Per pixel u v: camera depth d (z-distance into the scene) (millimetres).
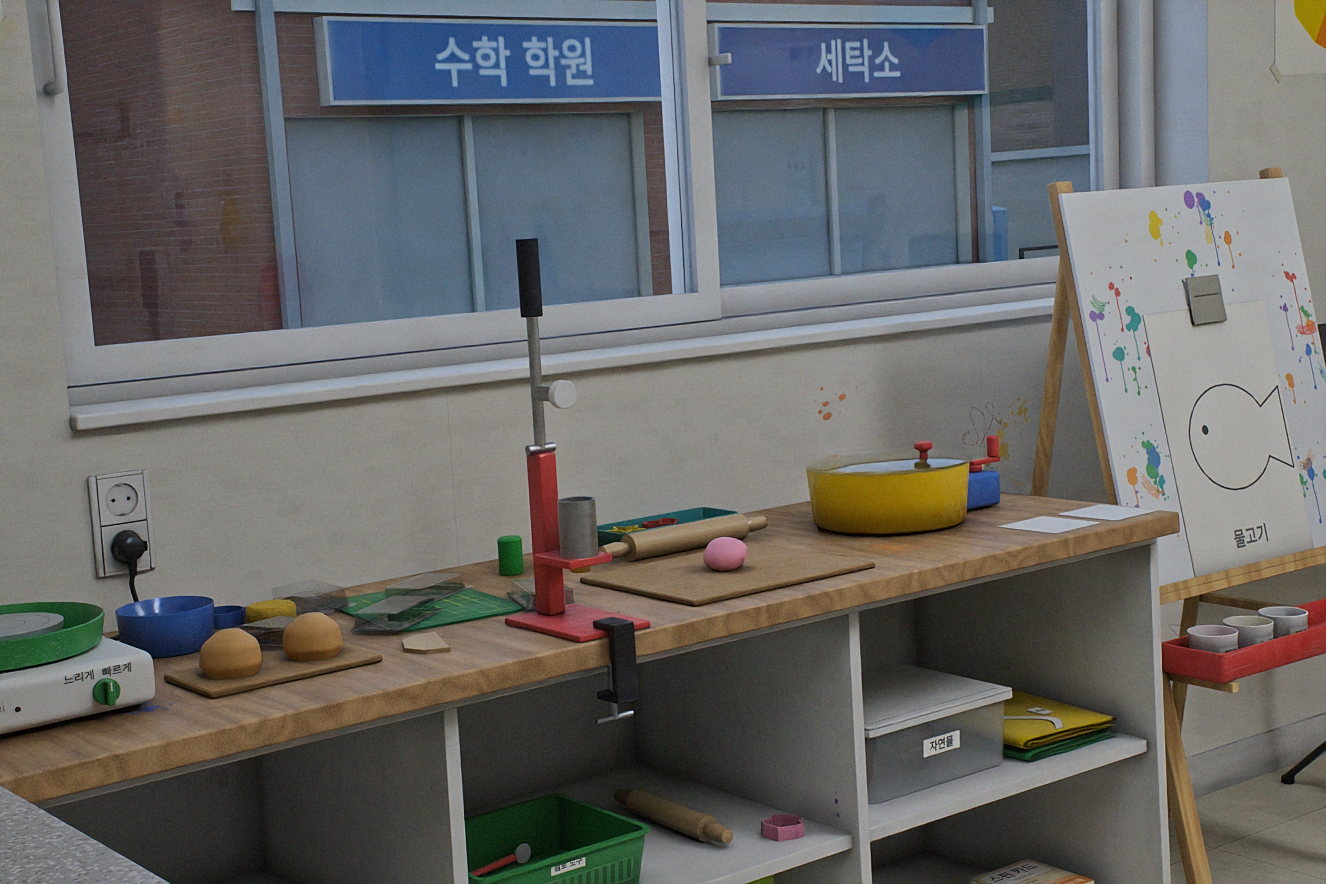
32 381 2292
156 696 2018
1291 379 3181
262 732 1905
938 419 3225
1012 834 3082
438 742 2096
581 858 2280
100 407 2399
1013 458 3343
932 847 3231
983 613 3071
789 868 2423
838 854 2513
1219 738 3741
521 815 2460
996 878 2930
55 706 1902
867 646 3132
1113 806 2909
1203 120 3612
